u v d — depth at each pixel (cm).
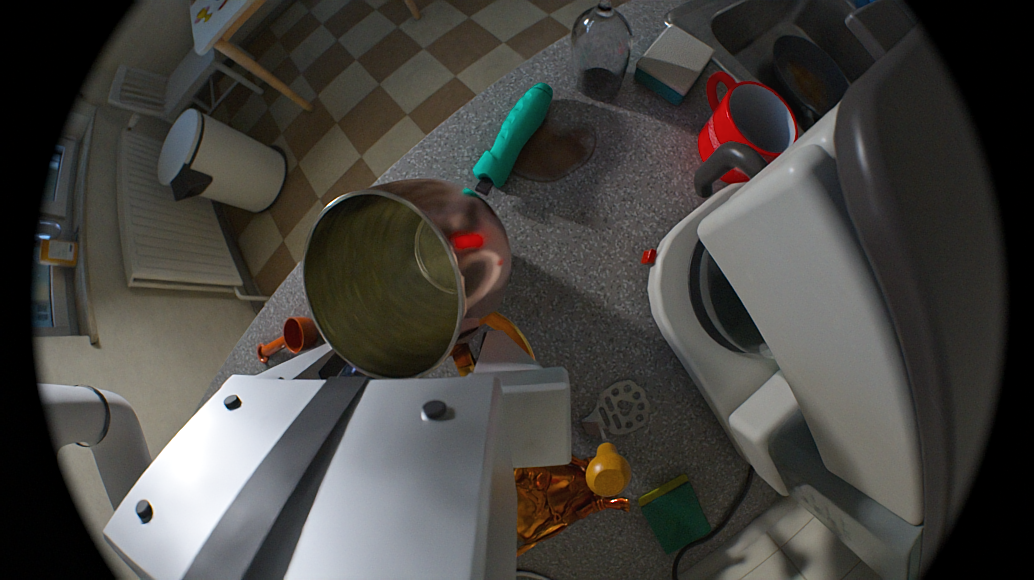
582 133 38.0
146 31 79.0
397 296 22.7
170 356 80.9
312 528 5.4
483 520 5.9
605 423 37.2
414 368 17.1
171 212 100.4
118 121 83.5
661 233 36.9
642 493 36.4
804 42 45.8
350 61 142.8
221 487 5.9
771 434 24.2
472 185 39.4
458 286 13.8
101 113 69.5
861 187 5.3
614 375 37.2
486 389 9.7
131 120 82.7
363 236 20.2
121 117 86.1
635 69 37.4
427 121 136.3
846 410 10.9
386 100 139.1
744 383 31.3
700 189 28.2
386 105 139.0
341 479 6.7
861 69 41.7
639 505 36.4
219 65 112.4
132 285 72.4
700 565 34.5
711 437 35.7
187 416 75.5
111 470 15.4
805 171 7.7
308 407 8.9
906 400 6.9
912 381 5.5
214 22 70.3
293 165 144.5
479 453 7.5
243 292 137.2
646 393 36.7
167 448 6.7
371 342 18.8
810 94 49.0
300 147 144.4
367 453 7.5
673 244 32.5
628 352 37.1
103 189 69.8
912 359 5.3
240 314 127.5
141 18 68.0
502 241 18.0
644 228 37.1
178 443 7.0
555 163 38.3
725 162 21.9
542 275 38.3
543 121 38.6
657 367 36.7
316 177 142.4
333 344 16.5
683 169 36.7
